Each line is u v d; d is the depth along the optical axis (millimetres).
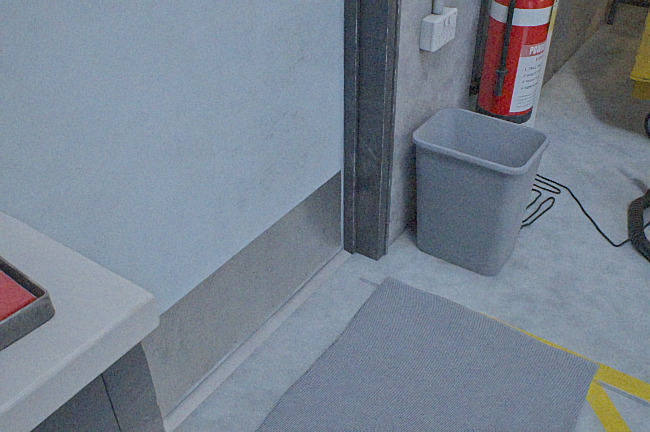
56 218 964
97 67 936
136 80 1004
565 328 1576
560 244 1836
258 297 1522
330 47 1427
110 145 1003
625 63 2840
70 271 365
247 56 1204
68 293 351
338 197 1692
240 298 1458
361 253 1806
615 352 1513
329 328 1585
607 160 2195
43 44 853
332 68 1463
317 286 1705
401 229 1871
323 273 1741
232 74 1186
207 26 1092
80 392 351
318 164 1552
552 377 1445
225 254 1355
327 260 1763
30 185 908
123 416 387
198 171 1196
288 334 1570
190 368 1385
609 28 3180
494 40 1775
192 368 1391
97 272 364
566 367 1466
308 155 1501
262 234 1446
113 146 1009
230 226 1337
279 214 1480
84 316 336
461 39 1774
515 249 1820
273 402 1410
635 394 1416
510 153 1700
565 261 1777
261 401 1412
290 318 1614
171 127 1101
